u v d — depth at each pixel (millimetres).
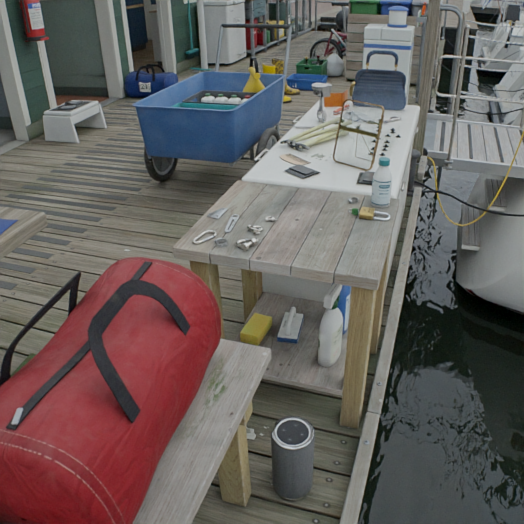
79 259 2443
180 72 6374
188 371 958
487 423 2822
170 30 5938
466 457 2629
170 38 5984
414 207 2718
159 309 956
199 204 2952
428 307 3779
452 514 2345
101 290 990
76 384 771
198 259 1343
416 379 3143
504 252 3420
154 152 2796
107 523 699
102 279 1027
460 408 2927
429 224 4918
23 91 3931
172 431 934
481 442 2709
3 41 3668
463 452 2658
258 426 1569
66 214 2870
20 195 3122
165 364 884
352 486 1297
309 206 1551
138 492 776
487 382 3101
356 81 2451
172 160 3303
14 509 701
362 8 5283
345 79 5743
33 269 2365
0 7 3525
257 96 2826
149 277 1014
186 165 3499
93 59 5164
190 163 3531
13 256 2476
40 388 747
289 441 1232
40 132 4211
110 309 818
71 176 3378
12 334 1953
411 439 2747
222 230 1426
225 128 2578
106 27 4866
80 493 656
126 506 742
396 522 2323
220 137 2617
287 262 1276
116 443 742
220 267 2366
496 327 3559
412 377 3159
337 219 1475
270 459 1461
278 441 1230
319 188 1686
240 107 2611
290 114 4563
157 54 6711
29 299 2158
